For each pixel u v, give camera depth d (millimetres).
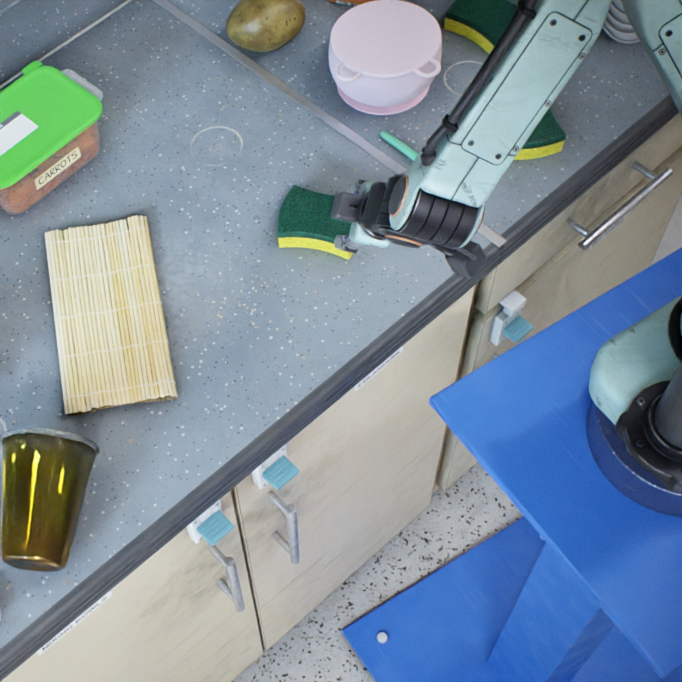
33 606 990
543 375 1062
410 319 1092
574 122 1193
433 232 739
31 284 1180
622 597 941
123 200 1223
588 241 1277
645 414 820
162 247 1181
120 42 1356
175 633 1342
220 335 1113
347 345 1086
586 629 1346
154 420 1072
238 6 1273
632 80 1213
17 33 1305
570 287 1505
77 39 1370
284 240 1147
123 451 1059
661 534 965
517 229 1130
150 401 1082
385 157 1202
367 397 1239
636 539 966
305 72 1287
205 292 1143
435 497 1954
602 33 1255
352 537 1603
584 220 1348
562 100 1211
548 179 1158
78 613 1011
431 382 1363
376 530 1672
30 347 1137
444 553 1899
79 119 1195
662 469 797
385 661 1803
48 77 1236
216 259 1163
